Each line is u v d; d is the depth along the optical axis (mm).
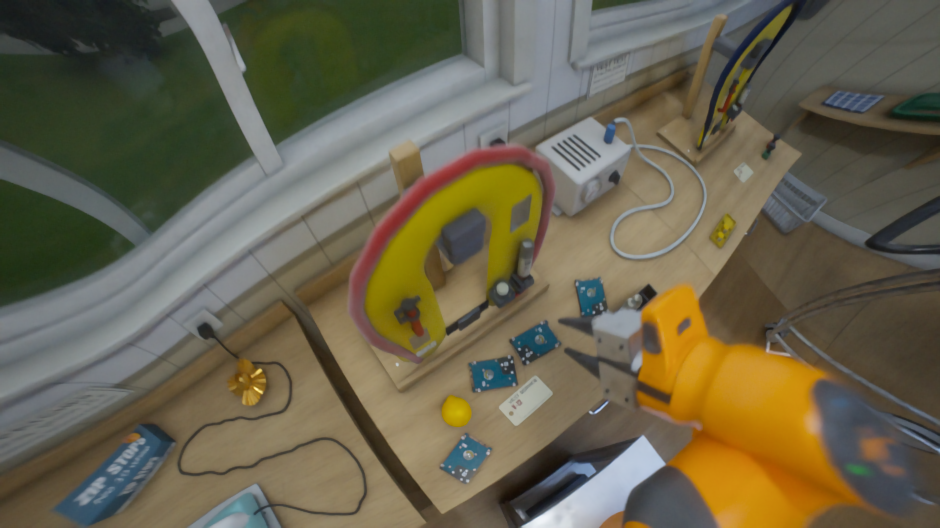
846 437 184
